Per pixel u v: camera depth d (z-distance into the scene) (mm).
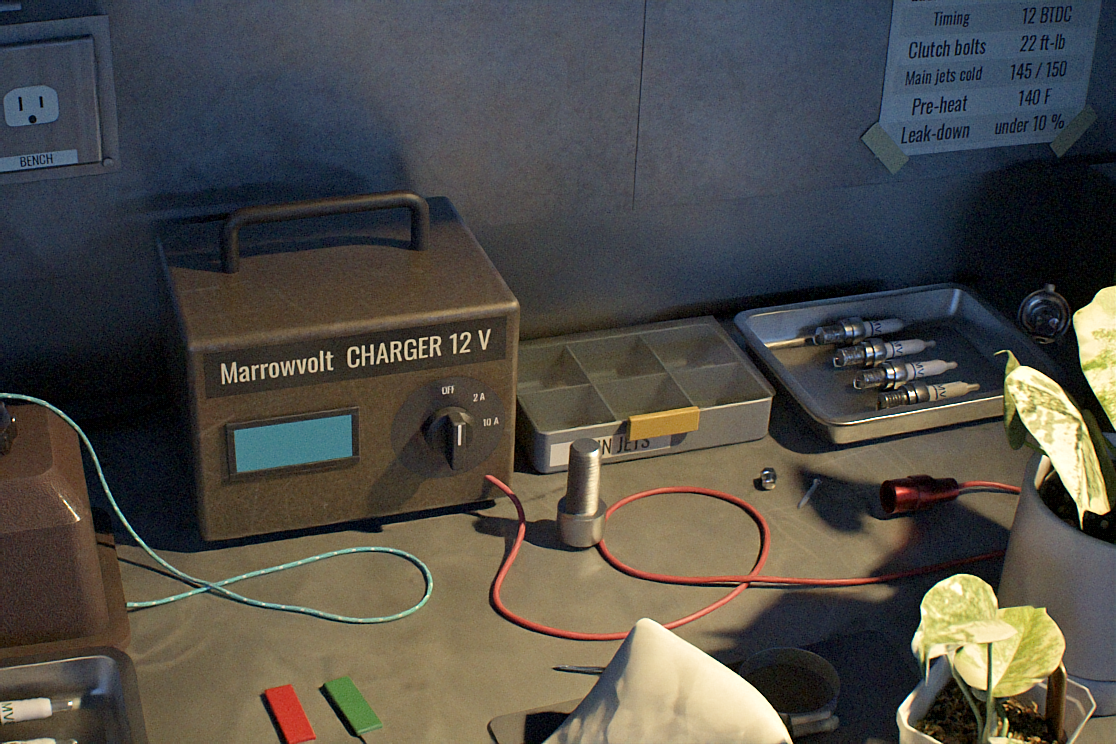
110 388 1140
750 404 1070
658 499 1031
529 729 842
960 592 670
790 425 1106
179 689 873
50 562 872
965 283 1291
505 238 1164
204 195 1080
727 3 1110
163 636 912
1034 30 1185
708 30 1117
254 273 982
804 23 1133
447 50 1075
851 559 971
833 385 1144
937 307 1224
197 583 951
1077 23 1192
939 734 723
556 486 1044
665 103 1136
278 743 836
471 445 988
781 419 1113
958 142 1216
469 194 1131
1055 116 1229
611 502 1028
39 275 1076
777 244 1228
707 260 1218
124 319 1117
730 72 1137
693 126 1150
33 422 912
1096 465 759
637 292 1216
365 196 984
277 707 855
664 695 768
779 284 1247
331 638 912
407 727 847
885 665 880
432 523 1010
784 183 1194
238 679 881
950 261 1281
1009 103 1211
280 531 1002
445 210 1060
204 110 1051
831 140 1186
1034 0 1172
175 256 1003
